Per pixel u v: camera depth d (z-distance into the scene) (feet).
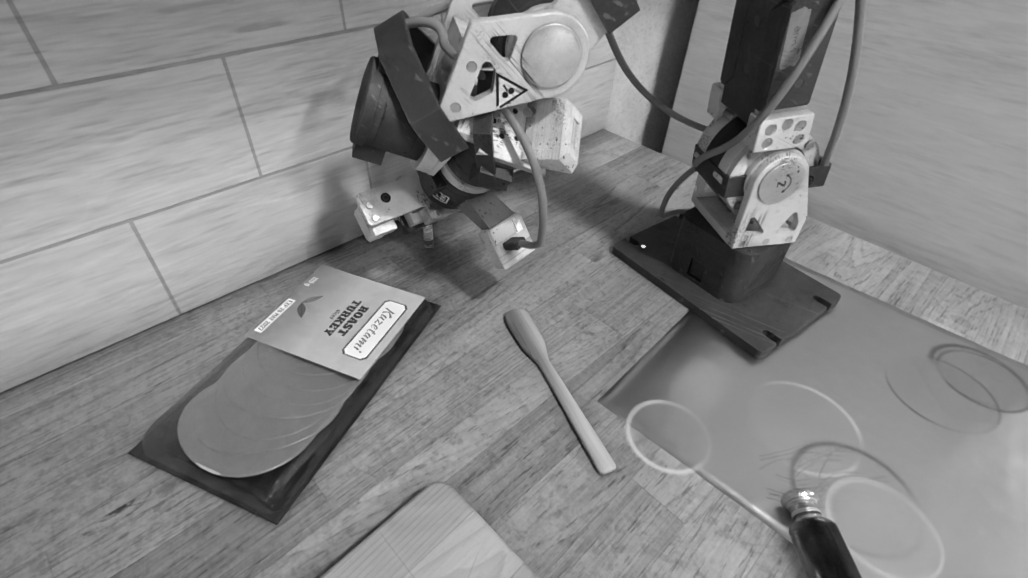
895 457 1.248
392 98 1.076
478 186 1.295
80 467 1.165
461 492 1.146
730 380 1.404
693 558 1.059
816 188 2.282
